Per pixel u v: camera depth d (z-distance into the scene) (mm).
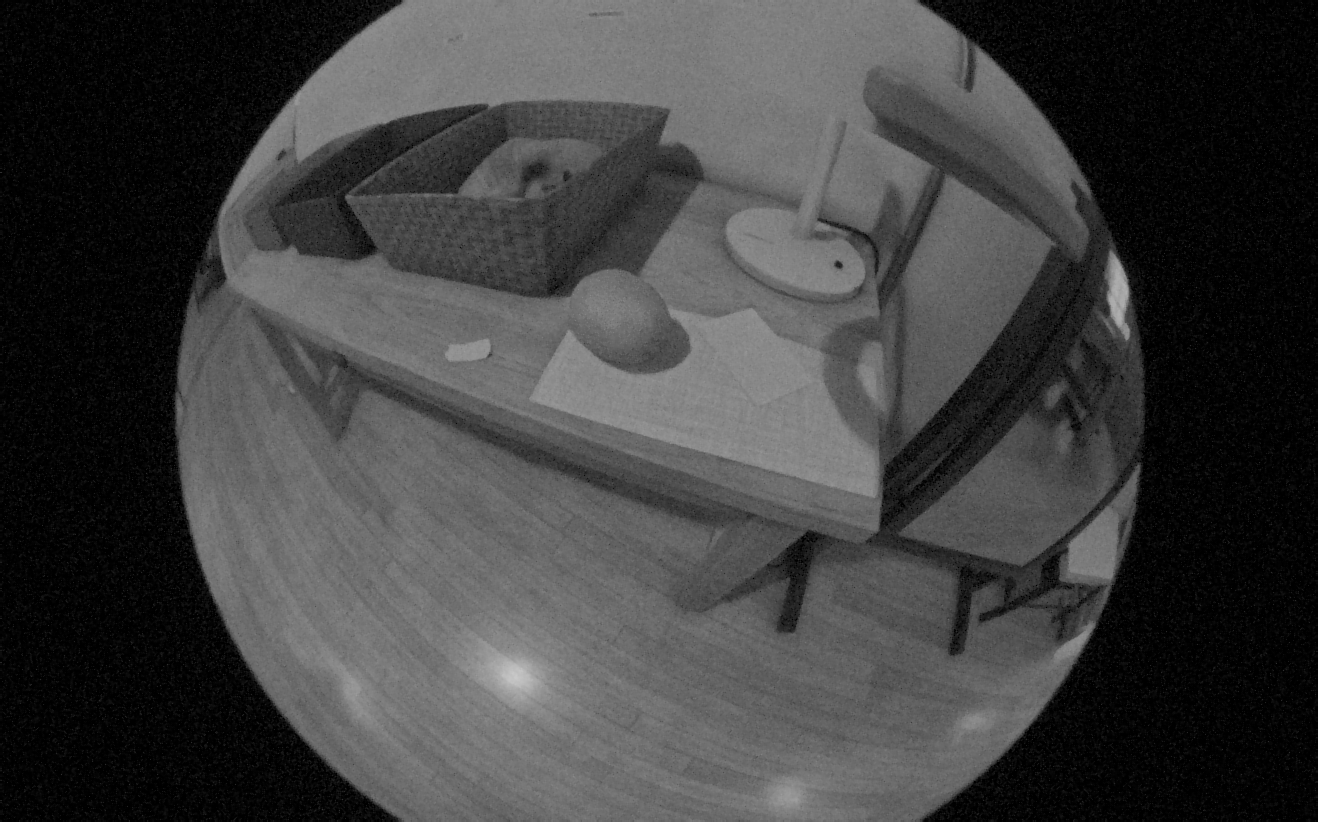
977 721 640
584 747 688
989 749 511
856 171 513
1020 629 821
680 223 512
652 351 333
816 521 313
